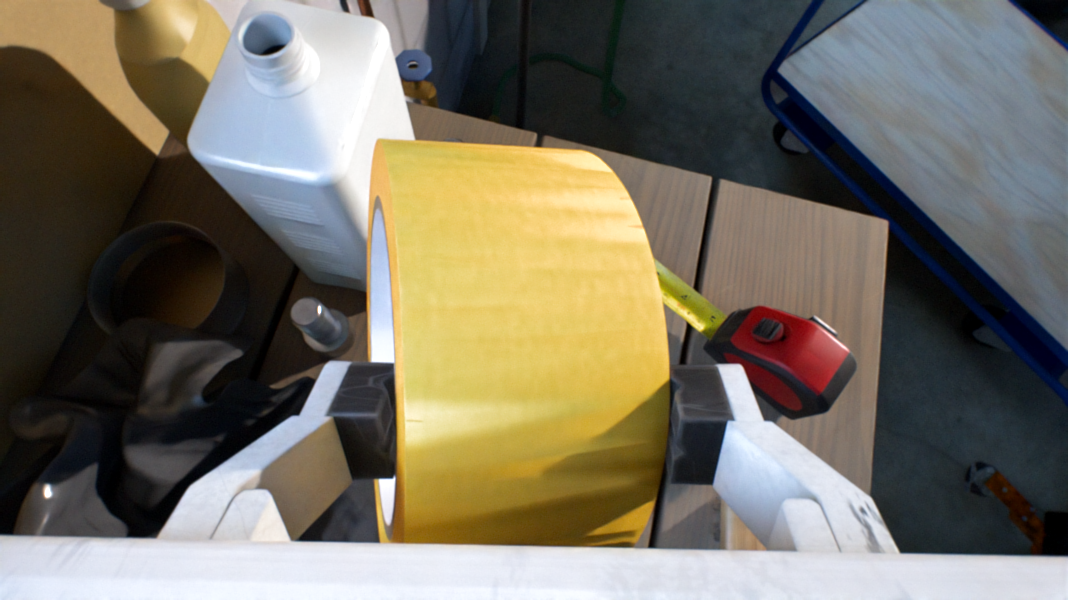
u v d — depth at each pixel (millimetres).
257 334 415
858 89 1276
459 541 108
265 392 344
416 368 98
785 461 95
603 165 137
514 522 110
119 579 72
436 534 106
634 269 116
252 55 240
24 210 349
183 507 90
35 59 332
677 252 453
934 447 1290
